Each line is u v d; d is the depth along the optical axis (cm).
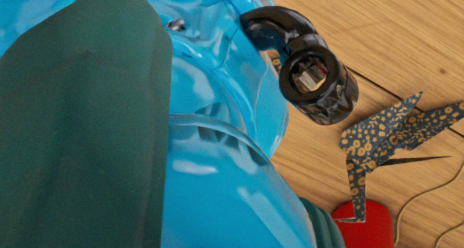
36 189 5.5
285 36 14.0
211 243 8.8
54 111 6.3
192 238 8.7
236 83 13.4
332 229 11.7
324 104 13.1
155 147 7.4
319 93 13.0
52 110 6.4
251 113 13.7
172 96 11.9
